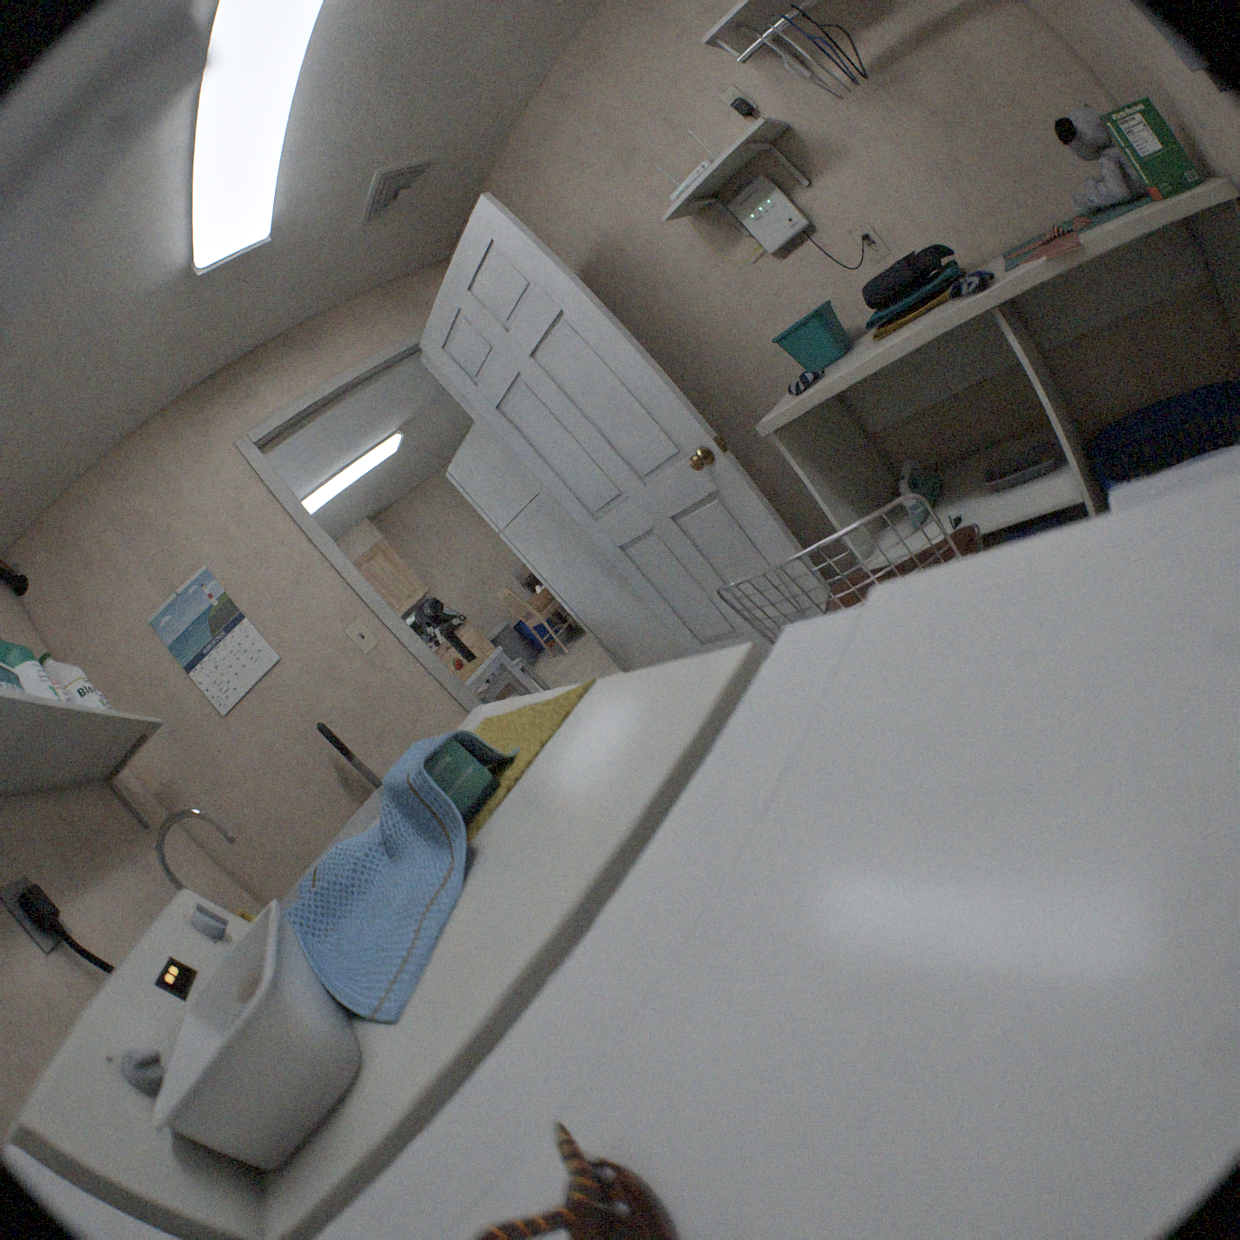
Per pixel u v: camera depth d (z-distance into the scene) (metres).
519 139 1.500
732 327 1.725
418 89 0.974
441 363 1.998
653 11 0.889
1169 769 0.086
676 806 0.290
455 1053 0.222
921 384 1.446
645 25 0.945
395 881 0.480
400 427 3.872
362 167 1.174
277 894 1.374
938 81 0.709
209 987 0.340
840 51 0.711
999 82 0.600
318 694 1.595
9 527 0.943
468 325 1.755
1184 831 0.072
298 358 1.710
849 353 1.319
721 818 0.254
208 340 1.336
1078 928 0.081
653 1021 0.152
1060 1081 0.055
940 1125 0.067
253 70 0.490
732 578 1.917
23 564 1.024
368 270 1.776
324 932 0.493
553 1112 0.156
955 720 0.167
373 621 1.740
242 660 1.467
